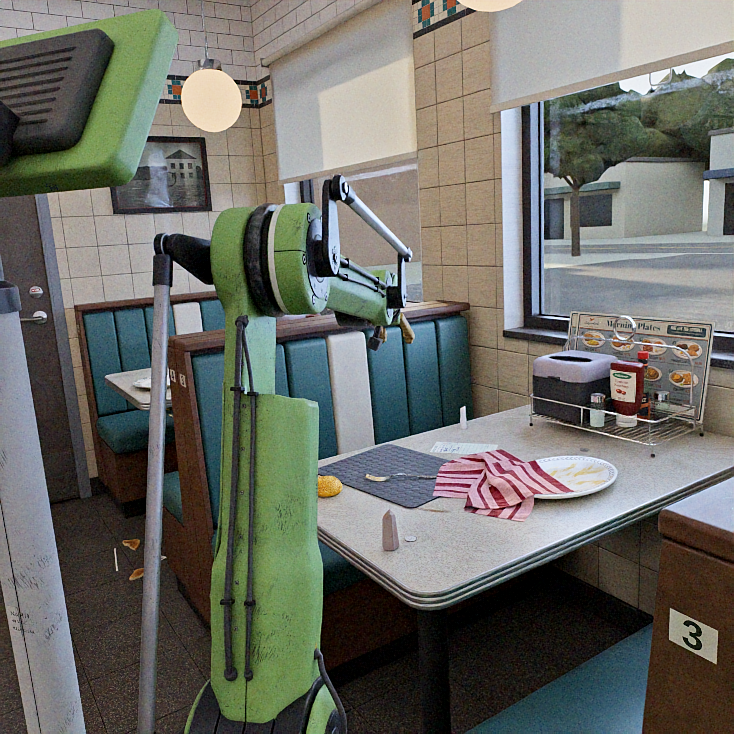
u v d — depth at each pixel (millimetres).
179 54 3577
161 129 3578
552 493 1415
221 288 679
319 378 2213
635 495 1429
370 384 2338
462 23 2384
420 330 2426
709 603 640
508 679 1987
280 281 663
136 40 623
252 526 640
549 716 1204
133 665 2157
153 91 616
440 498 1472
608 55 1891
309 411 676
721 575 625
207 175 3727
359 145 3012
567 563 2360
